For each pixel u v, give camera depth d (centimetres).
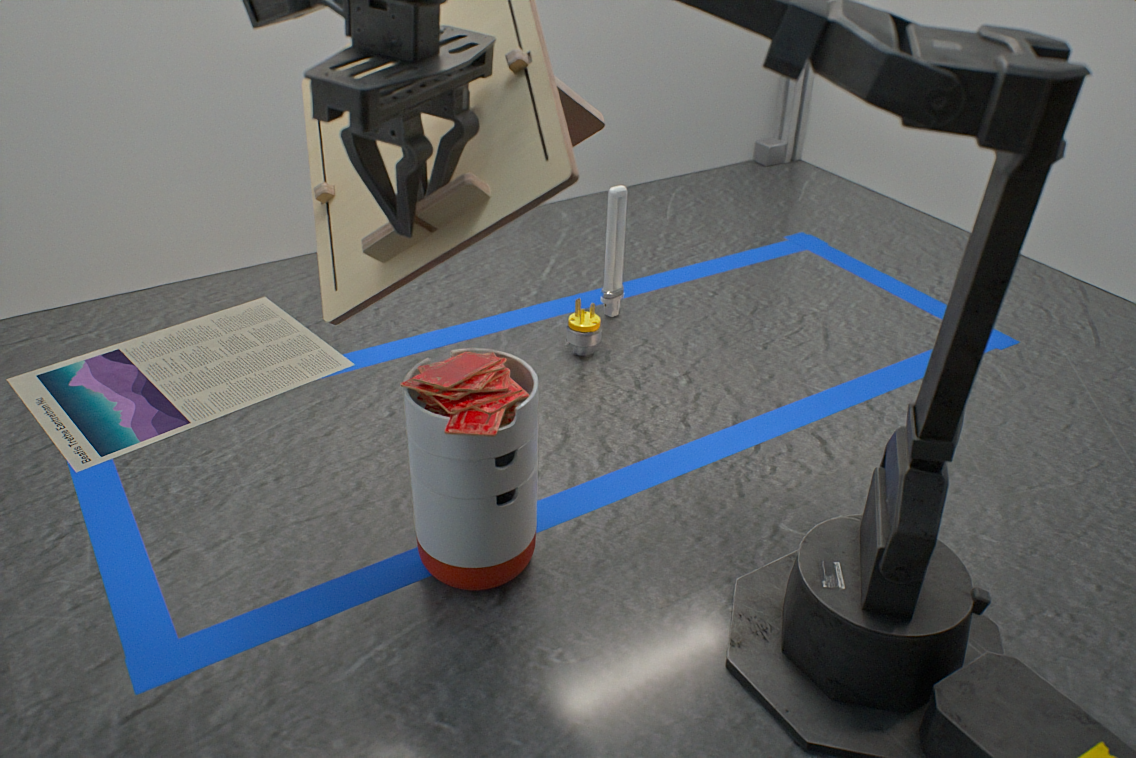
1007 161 49.1
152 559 79.1
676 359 108.6
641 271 127.7
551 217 142.4
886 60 46.2
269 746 64.3
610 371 106.0
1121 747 59.7
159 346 107.9
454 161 62.4
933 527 60.1
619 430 96.5
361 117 51.6
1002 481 91.1
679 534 83.5
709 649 72.5
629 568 79.7
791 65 48.9
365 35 56.1
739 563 80.6
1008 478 91.5
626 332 113.6
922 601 66.0
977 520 86.1
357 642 72.2
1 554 79.1
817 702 67.5
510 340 111.2
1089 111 121.9
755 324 116.1
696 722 66.9
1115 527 85.8
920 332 115.5
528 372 72.9
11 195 106.7
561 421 97.6
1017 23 126.9
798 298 122.2
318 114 52.6
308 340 109.9
